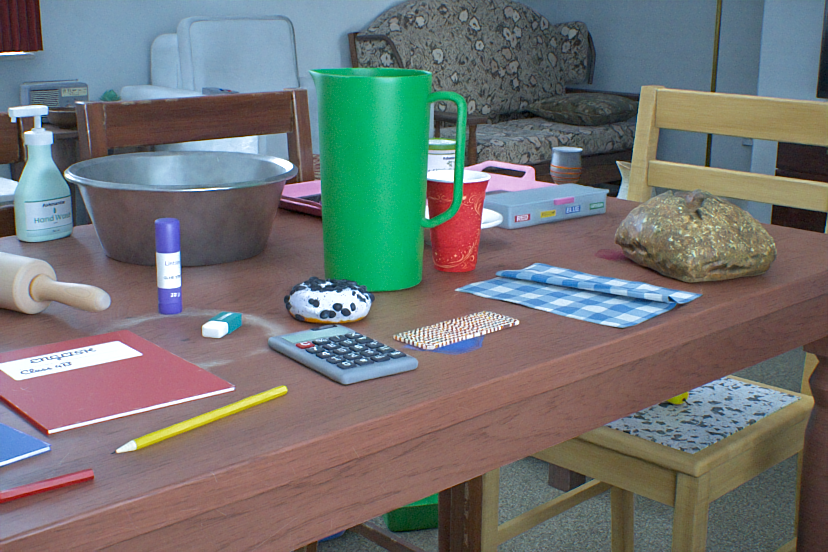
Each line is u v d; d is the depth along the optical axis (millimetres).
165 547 855
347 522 980
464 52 5331
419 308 1227
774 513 2492
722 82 5413
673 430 1713
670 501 1669
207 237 1374
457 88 5302
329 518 965
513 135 5030
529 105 5444
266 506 915
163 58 4293
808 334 1491
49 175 1500
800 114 1876
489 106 5458
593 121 5284
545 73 5706
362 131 1238
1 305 1187
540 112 5417
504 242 1535
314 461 886
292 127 1947
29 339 1109
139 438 860
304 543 950
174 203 1341
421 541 2349
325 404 951
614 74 5834
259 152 3757
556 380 1077
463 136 1267
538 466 2714
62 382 982
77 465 829
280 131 1932
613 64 5829
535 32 5687
